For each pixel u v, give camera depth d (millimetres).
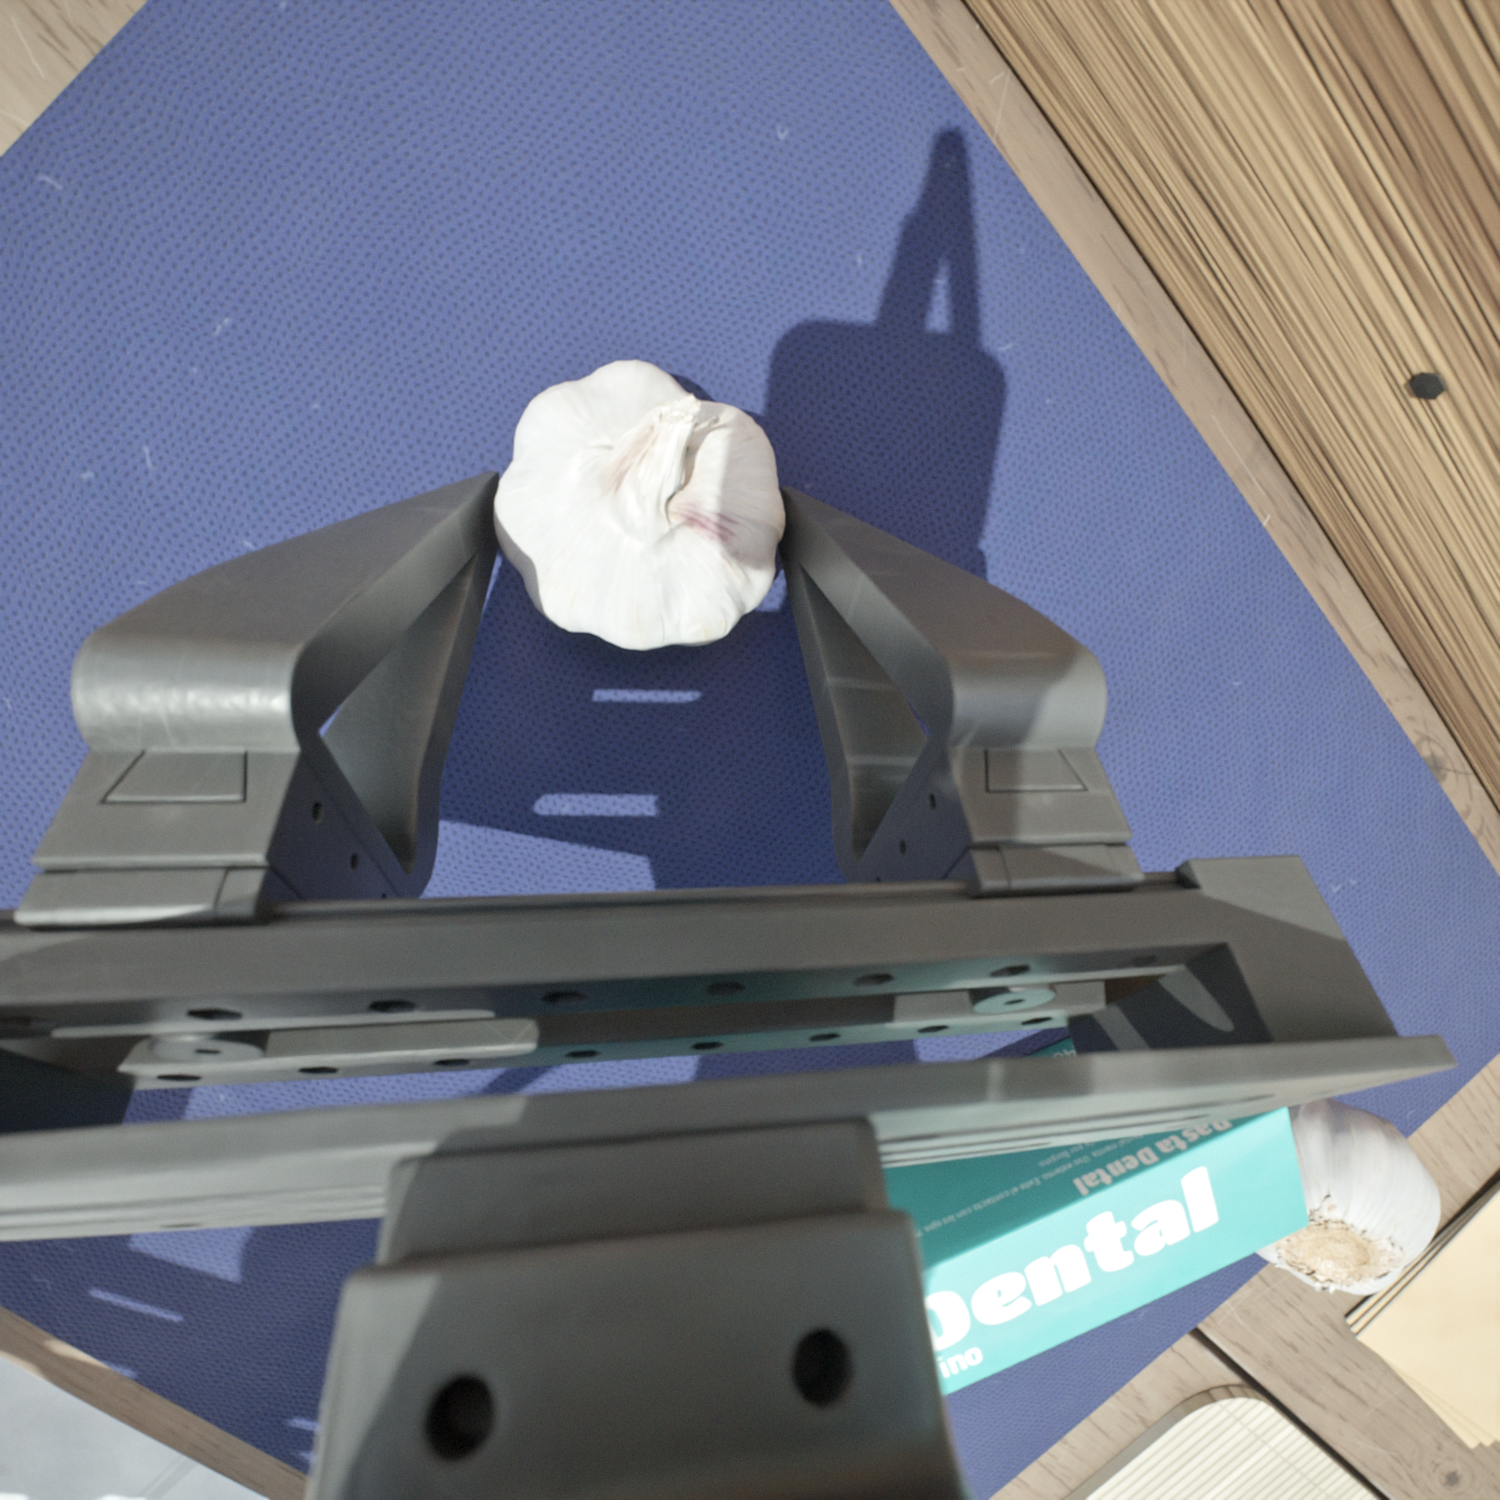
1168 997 81
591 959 63
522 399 141
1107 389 156
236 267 130
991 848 76
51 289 127
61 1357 172
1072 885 74
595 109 133
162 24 121
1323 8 95
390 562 88
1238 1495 234
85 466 134
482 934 63
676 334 143
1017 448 156
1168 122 124
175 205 127
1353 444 145
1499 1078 215
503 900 68
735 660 157
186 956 59
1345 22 95
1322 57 100
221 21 122
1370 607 176
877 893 74
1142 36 117
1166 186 134
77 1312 169
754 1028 85
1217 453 163
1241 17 104
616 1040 82
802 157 139
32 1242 164
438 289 136
